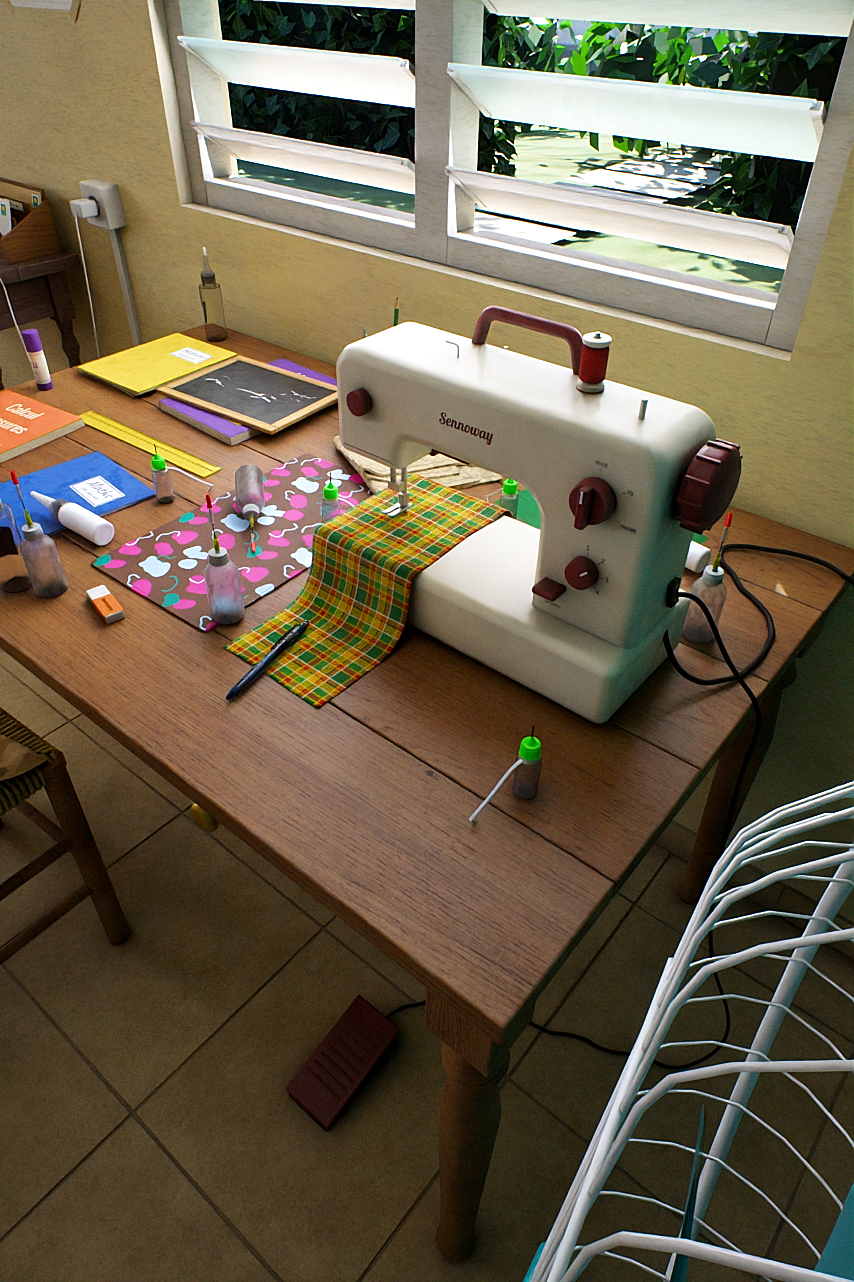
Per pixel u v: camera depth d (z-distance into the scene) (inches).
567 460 28.37
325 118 265.80
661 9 40.08
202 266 65.45
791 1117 49.30
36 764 45.74
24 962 56.24
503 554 35.81
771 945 5.51
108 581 39.48
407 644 36.16
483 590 33.78
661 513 27.52
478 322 32.19
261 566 40.38
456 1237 41.15
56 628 36.73
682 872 62.33
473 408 29.89
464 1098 30.87
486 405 29.49
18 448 48.88
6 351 94.55
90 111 64.95
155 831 64.70
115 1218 45.01
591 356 28.45
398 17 238.71
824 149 36.59
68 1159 47.17
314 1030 52.94
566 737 32.00
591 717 31.83
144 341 75.76
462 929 25.69
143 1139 48.00
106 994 54.59
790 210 199.27
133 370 57.51
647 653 32.24
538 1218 45.24
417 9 45.30
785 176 196.48
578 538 29.73
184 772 30.43
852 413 40.07
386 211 55.57
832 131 36.09
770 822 8.27
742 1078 15.47
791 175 195.60
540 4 43.55
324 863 27.48
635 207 42.70
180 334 62.92
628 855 27.86
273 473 47.51
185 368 57.89
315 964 56.37
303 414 51.74
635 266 46.54
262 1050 51.94
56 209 74.44
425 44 45.99
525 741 28.40
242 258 62.08
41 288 74.47
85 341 82.39
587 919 26.06
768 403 42.40
